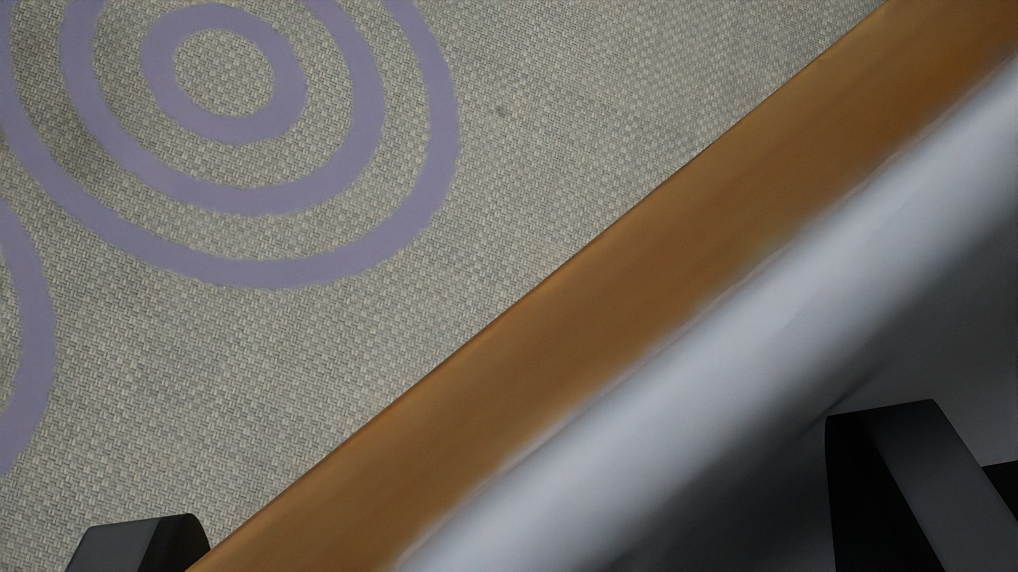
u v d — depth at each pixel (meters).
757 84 0.250
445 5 0.234
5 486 0.193
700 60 0.247
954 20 0.092
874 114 0.091
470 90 0.232
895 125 0.091
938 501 0.084
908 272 0.078
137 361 0.204
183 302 0.208
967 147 0.079
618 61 0.242
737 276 0.089
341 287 0.216
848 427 0.095
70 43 0.212
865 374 0.092
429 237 0.223
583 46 0.240
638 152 0.239
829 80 0.090
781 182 0.089
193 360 0.206
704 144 0.243
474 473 0.086
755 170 0.089
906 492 0.086
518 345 0.086
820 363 0.077
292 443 0.208
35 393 0.198
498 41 0.235
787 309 0.077
